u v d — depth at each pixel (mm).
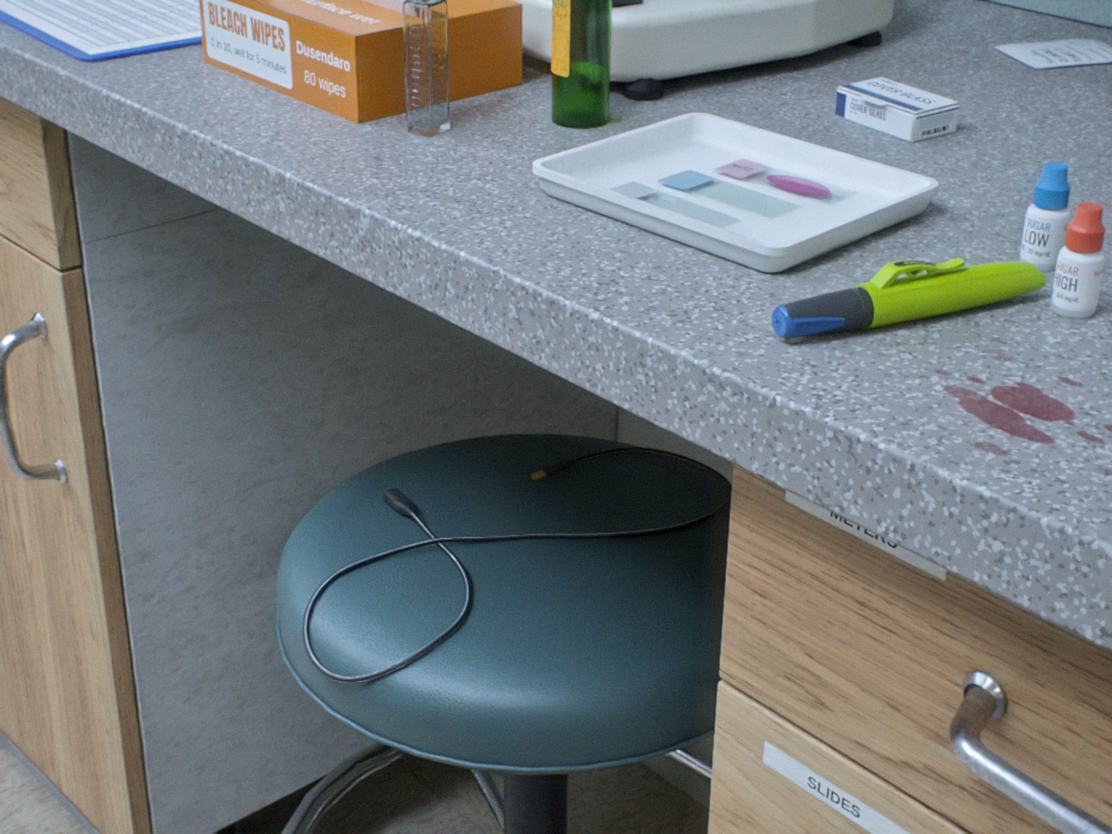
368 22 977
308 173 897
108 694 1441
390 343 1494
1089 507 595
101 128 1043
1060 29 1179
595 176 892
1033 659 664
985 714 671
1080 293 734
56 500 1397
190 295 1336
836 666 750
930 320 737
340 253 880
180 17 1166
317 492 1499
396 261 843
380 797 1837
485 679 1064
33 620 1527
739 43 1043
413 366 1523
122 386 1323
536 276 776
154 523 1391
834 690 755
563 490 1264
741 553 775
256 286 1375
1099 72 1084
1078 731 658
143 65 1074
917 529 634
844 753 763
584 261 793
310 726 1598
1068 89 1050
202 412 1384
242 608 1488
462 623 1108
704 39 1028
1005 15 1212
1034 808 627
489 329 801
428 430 1564
